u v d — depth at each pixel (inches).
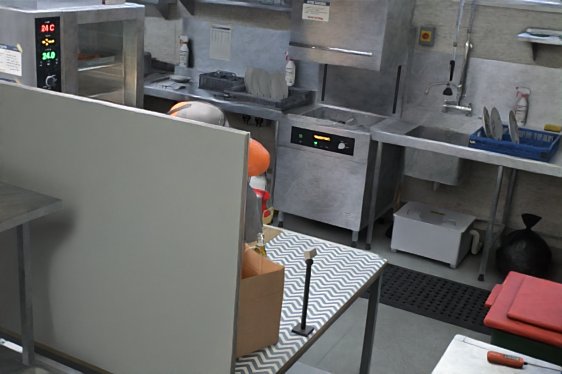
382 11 186.57
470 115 206.42
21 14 141.82
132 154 74.82
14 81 147.41
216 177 70.43
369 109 219.50
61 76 150.88
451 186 217.27
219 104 217.61
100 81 179.50
